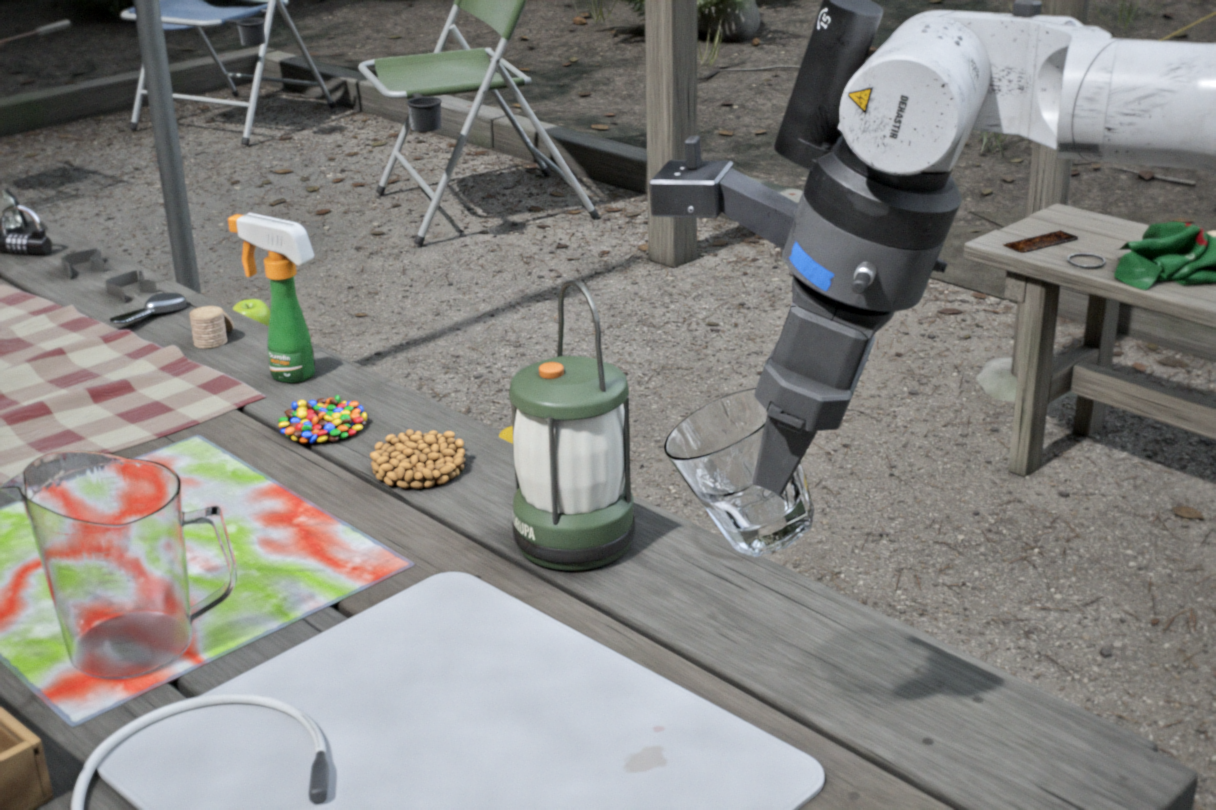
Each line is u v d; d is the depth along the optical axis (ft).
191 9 17.882
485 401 11.238
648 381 11.485
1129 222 9.998
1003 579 8.920
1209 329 11.522
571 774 3.618
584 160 16.004
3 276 6.791
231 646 4.147
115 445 5.241
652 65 13.002
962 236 14.131
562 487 4.335
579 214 14.998
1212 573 8.925
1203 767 7.382
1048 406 10.947
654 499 9.867
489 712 3.839
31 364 5.781
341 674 3.999
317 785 3.541
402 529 4.695
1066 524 9.464
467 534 4.688
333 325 12.588
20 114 18.063
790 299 12.885
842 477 10.072
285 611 4.295
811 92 2.882
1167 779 3.576
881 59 2.662
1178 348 11.756
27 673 4.057
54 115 18.353
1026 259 9.436
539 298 13.037
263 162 16.792
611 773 3.618
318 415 5.331
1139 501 9.698
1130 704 7.836
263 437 5.280
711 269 13.558
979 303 12.709
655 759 3.660
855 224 2.864
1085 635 8.394
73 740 3.802
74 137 17.924
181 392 5.619
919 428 10.684
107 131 18.126
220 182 16.211
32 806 3.566
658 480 10.094
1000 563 9.077
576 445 4.285
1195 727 7.657
